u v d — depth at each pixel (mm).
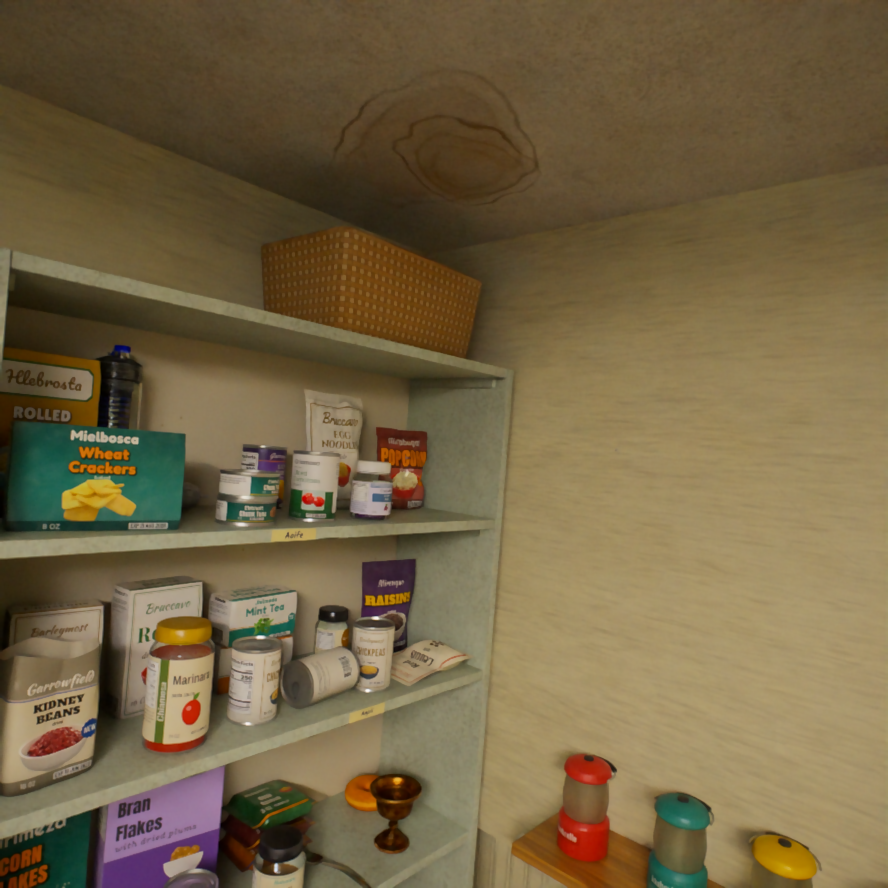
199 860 1032
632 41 695
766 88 760
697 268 1089
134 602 945
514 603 1301
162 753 855
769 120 828
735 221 1051
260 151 1040
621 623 1144
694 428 1077
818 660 936
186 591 1011
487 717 1330
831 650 926
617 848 1078
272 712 977
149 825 981
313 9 685
